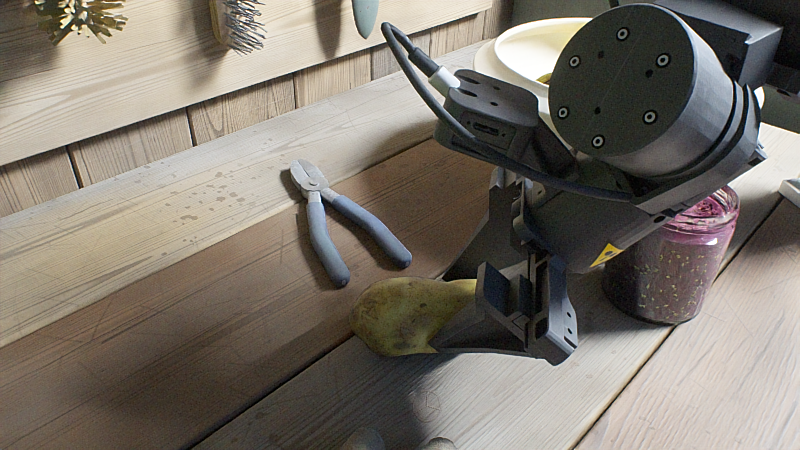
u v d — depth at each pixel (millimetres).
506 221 402
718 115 247
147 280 461
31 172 531
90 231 508
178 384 383
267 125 673
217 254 488
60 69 493
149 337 414
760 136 685
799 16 258
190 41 564
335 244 503
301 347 411
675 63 231
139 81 545
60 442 347
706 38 257
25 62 473
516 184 364
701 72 228
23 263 473
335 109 711
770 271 490
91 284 456
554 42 636
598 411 377
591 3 850
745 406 381
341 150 632
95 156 566
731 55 252
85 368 391
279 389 382
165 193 558
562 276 345
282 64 651
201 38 571
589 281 474
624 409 377
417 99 740
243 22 567
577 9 868
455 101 298
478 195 570
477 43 907
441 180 589
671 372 402
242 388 382
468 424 365
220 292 452
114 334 416
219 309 438
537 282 327
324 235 493
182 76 573
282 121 682
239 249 494
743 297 464
